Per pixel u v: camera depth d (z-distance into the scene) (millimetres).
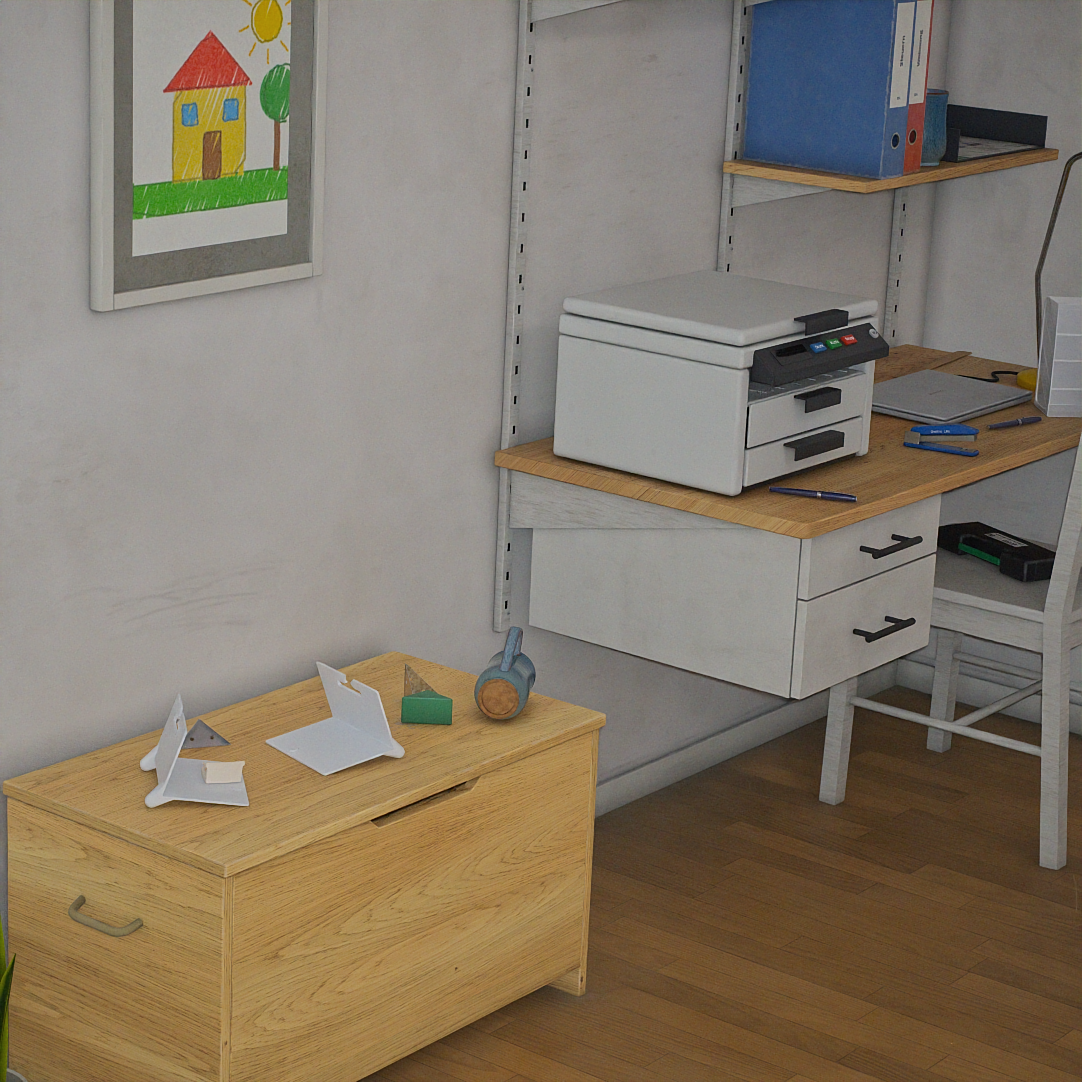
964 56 5384
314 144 3982
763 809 5026
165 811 3660
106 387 3782
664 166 4723
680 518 4329
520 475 4514
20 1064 3840
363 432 4233
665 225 4761
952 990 4316
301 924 3653
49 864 3719
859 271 5308
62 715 3844
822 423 4399
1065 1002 4293
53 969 3756
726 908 4583
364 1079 3937
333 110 4031
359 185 4110
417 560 4404
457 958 3952
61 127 3621
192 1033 3603
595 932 4465
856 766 5266
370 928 3774
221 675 4089
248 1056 3622
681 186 4775
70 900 3706
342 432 4194
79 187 3668
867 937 4496
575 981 4225
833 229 5201
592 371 4359
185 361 3893
